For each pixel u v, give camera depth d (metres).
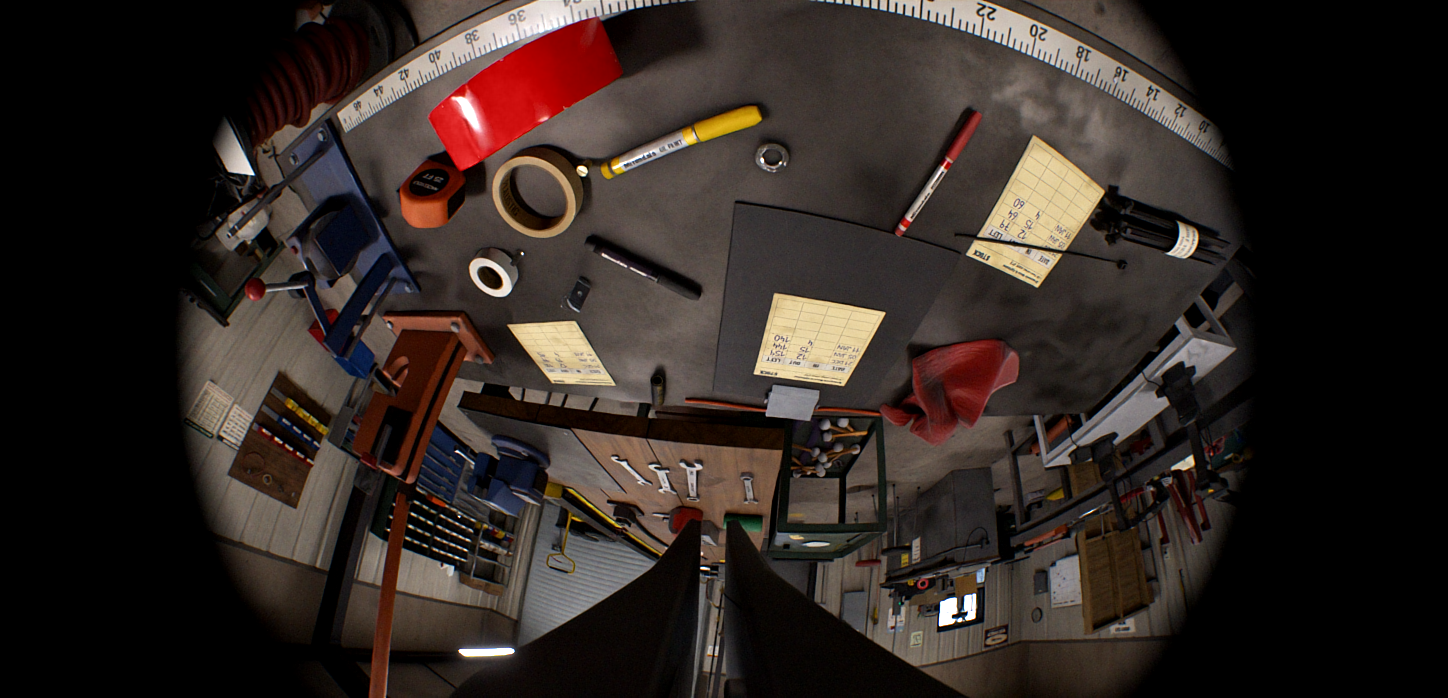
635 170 0.314
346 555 2.170
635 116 0.270
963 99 0.208
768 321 0.445
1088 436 1.018
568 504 1.299
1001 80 0.182
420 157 0.289
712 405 0.621
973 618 4.284
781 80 0.235
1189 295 0.246
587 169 0.301
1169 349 0.596
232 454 1.180
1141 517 0.747
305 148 0.236
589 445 0.795
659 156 0.288
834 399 0.562
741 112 0.250
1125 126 0.155
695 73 0.237
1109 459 0.969
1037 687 2.844
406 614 2.966
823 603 4.923
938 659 3.906
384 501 2.983
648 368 0.559
